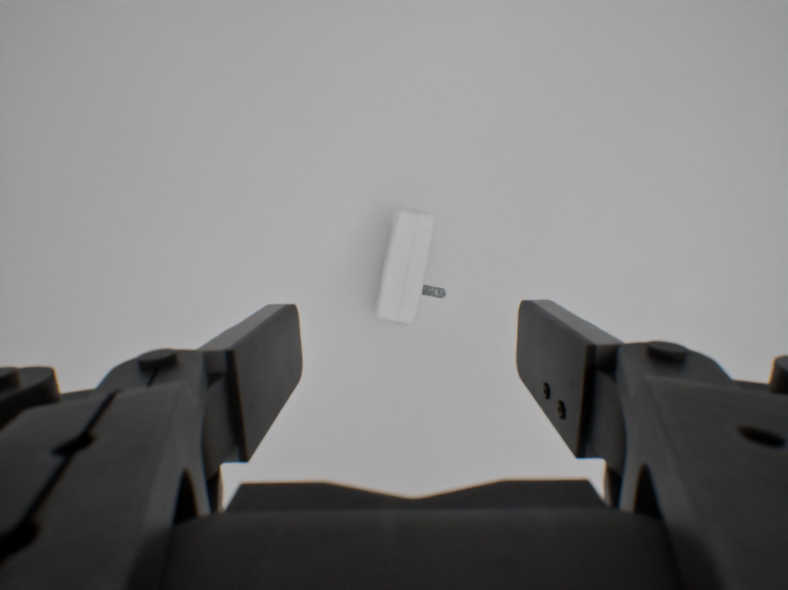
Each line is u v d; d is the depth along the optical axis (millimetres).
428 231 210
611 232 268
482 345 263
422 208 260
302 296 256
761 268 274
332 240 257
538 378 84
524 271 264
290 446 256
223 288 253
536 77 264
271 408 78
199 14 252
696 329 271
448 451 262
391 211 259
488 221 263
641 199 269
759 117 273
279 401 83
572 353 66
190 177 252
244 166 254
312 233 256
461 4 261
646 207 269
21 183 246
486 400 263
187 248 252
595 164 267
